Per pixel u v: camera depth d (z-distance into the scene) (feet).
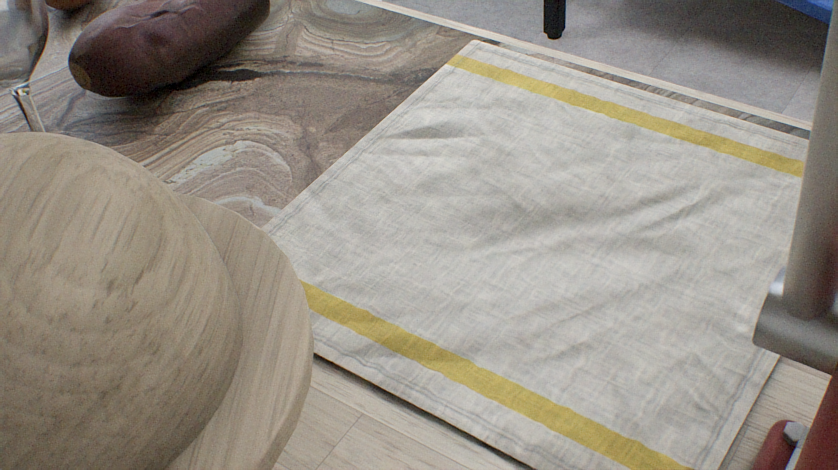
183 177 1.962
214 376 1.201
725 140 1.910
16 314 1.020
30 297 1.030
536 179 1.868
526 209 1.809
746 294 1.617
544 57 2.174
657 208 1.784
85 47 2.022
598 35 7.632
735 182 1.819
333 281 1.712
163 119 2.113
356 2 2.411
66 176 1.135
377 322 1.634
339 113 2.080
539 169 1.889
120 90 2.067
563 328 1.594
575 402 1.485
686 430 1.434
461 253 1.738
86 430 1.064
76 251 1.068
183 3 2.121
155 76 2.081
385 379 1.546
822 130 0.692
